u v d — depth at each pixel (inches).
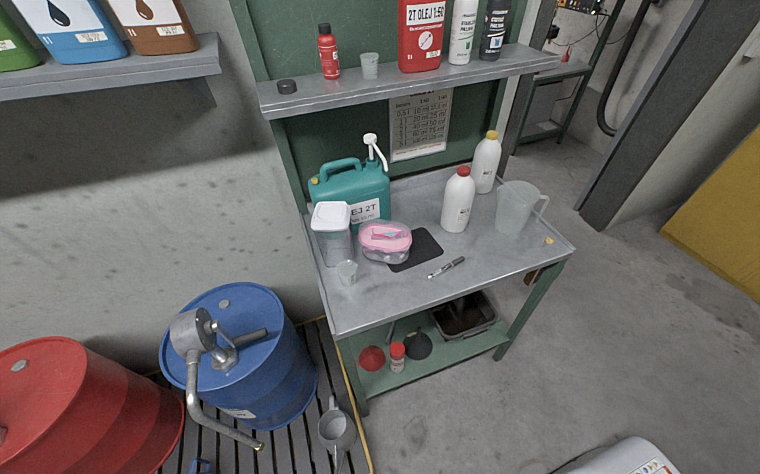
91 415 37.51
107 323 48.32
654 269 80.17
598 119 106.99
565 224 92.30
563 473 45.26
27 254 36.67
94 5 21.15
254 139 36.35
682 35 60.67
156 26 22.41
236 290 45.13
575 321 70.77
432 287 35.02
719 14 54.76
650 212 93.64
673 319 70.51
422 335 55.84
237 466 49.91
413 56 29.66
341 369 59.02
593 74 112.03
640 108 72.00
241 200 41.40
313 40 30.46
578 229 90.74
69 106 28.57
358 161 35.55
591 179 87.31
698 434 55.44
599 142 117.09
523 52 34.43
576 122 123.78
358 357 55.32
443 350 55.76
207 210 40.66
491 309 57.15
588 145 121.70
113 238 38.85
